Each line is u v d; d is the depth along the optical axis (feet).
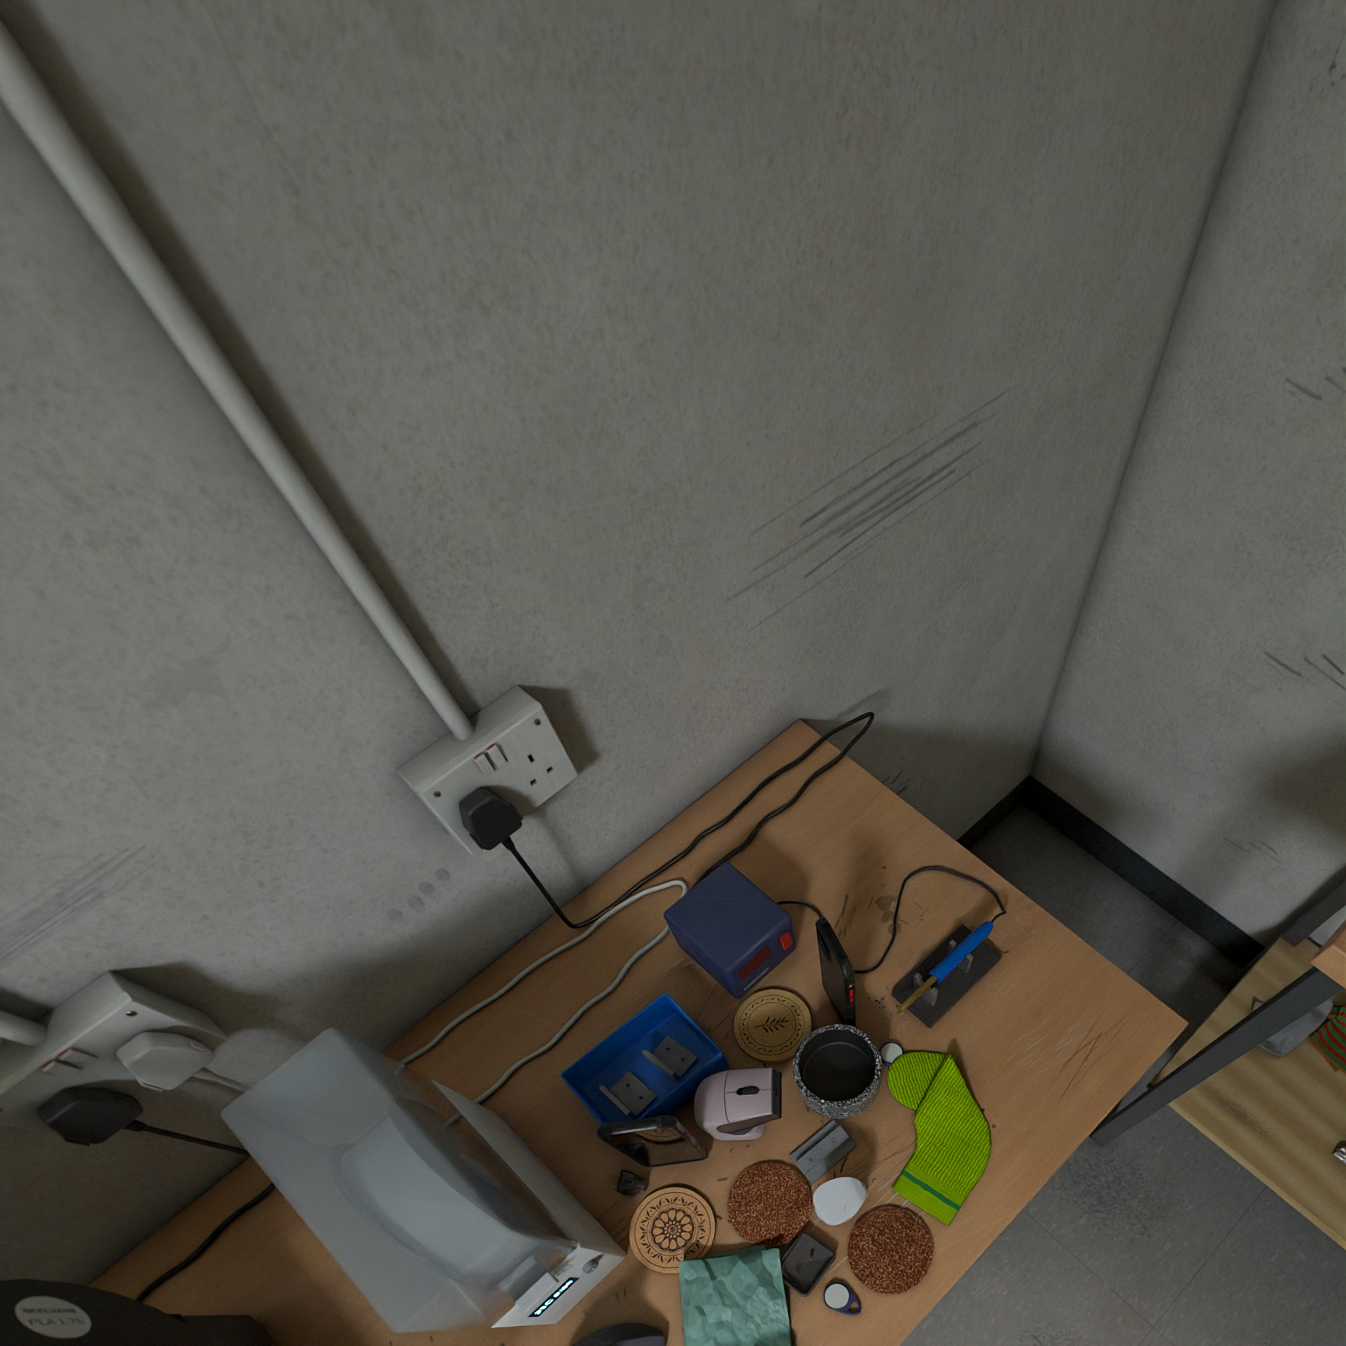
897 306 2.125
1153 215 2.629
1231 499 3.476
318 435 1.404
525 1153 2.392
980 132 1.952
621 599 2.118
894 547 2.827
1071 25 1.934
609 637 2.175
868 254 1.955
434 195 1.300
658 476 1.949
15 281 1.055
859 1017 2.683
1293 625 3.675
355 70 1.146
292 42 1.088
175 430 1.265
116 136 1.035
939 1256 2.417
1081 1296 4.914
